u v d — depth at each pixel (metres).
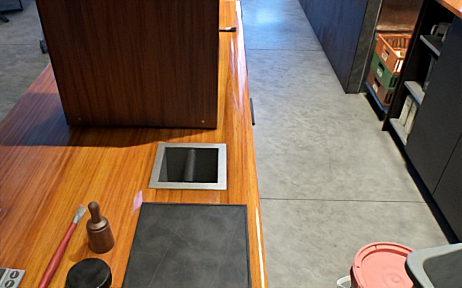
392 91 2.652
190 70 0.997
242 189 0.914
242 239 0.789
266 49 3.846
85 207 0.847
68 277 0.676
